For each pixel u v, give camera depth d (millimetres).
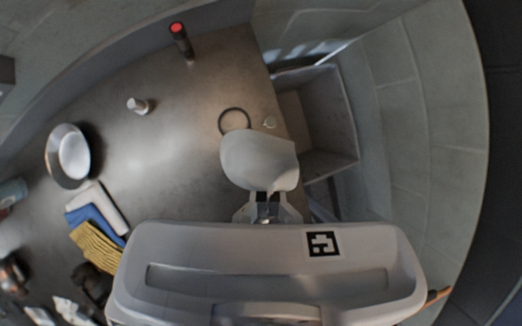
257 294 85
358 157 894
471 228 364
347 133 905
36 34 78
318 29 451
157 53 292
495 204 268
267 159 211
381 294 75
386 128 669
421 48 353
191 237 112
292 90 1226
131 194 351
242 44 322
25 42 72
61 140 272
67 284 359
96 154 313
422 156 531
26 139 232
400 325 362
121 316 74
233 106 353
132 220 365
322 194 1480
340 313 65
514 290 162
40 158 270
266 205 155
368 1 287
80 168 302
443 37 266
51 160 260
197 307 76
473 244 356
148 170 348
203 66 320
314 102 1084
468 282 366
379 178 831
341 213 1408
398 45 426
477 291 317
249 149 244
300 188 424
